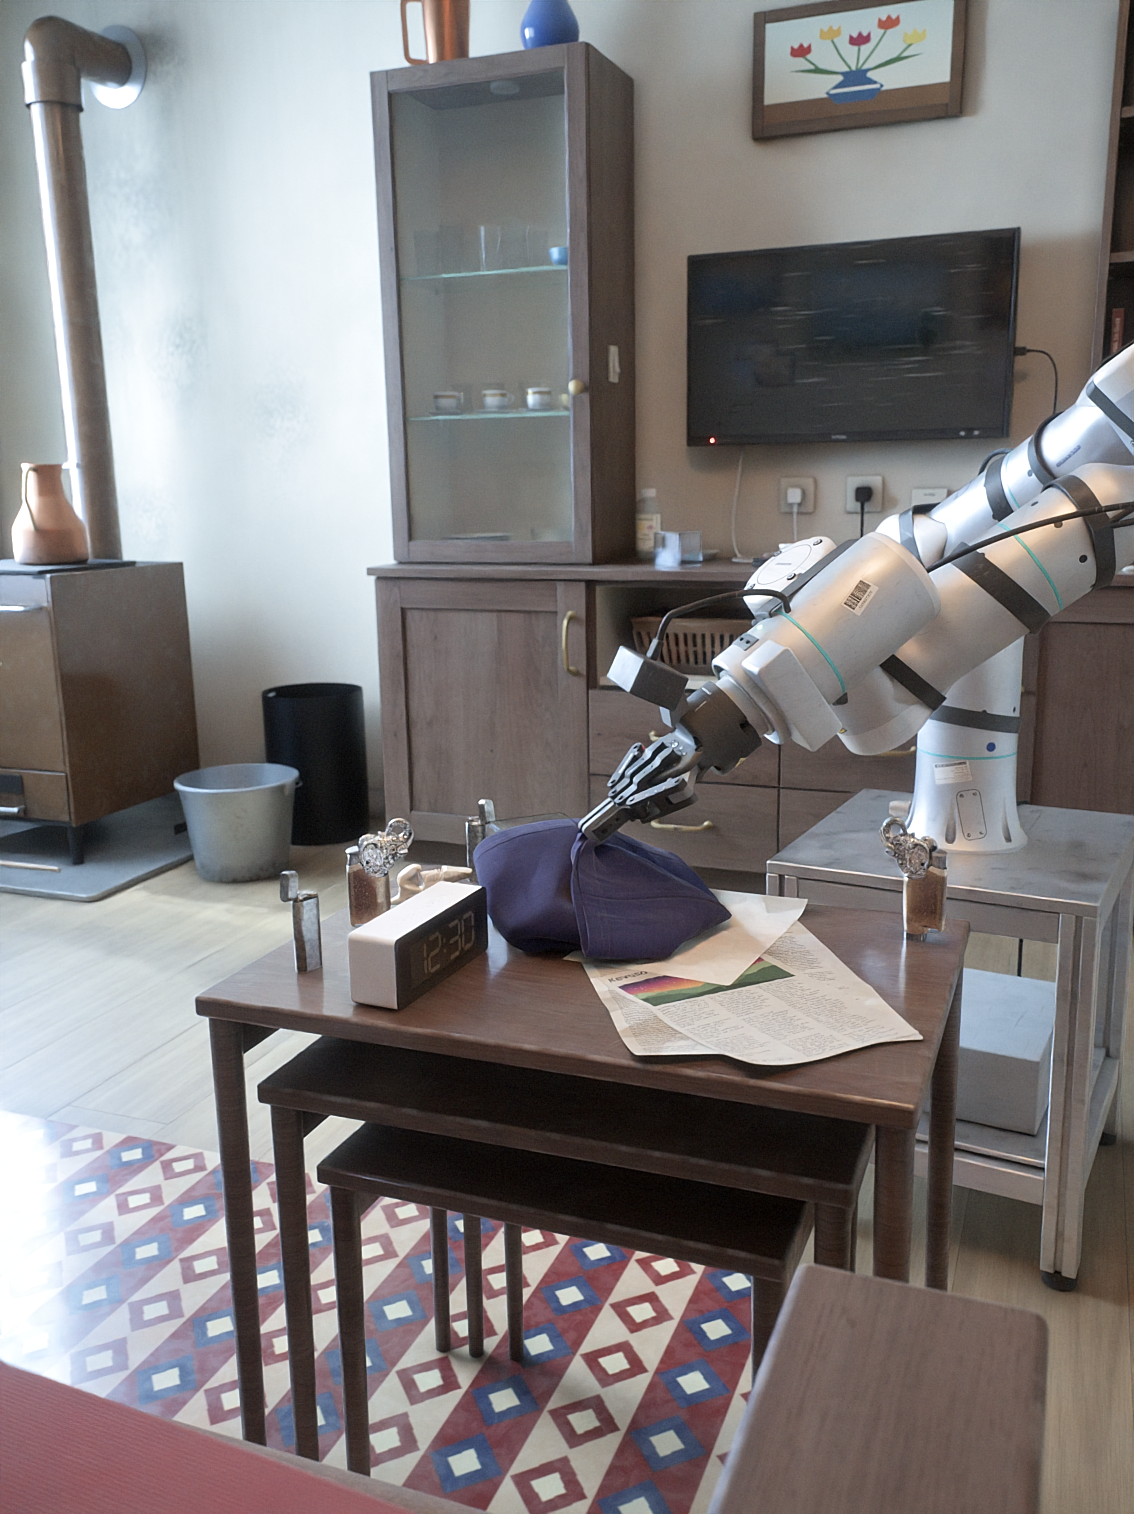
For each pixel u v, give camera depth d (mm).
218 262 3618
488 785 3177
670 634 3015
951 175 2910
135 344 3770
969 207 2909
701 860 3004
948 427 2922
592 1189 1031
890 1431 538
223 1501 604
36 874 3289
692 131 3091
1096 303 2625
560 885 1125
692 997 1011
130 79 3590
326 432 3603
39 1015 2436
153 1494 609
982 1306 615
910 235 2964
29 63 3331
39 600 3208
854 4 2891
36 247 3825
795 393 3027
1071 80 2792
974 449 3005
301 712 3430
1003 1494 505
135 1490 612
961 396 2899
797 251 2962
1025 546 1234
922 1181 1817
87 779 3343
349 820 3535
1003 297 2829
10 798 3373
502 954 1117
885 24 2880
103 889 3158
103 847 3518
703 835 2990
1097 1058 1844
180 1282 1613
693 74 3065
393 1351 1479
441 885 1117
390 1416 1379
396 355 3135
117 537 3625
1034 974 2542
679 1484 1281
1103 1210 1743
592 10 3119
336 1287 1106
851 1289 629
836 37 2920
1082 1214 1577
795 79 2968
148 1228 1730
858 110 2933
